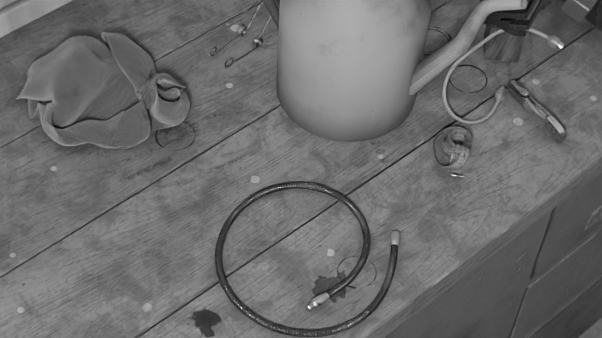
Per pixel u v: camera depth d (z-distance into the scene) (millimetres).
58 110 1605
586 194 1891
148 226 1555
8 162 1609
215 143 1648
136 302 1484
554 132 1667
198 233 1552
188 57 1742
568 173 1642
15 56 1728
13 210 1561
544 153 1662
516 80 1752
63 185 1589
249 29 1783
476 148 1662
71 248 1528
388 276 1513
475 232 1574
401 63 1563
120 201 1579
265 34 1778
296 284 1511
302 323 1476
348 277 1509
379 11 1511
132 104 1680
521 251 1849
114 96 1687
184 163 1625
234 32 1778
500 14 1537
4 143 1629
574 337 2451
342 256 1540
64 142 1605
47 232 1542
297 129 1668
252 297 1496
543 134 1683
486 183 1625
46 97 1635
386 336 1674
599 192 1932
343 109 1604
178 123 1644
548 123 1670
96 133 1615
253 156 1635
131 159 1622
